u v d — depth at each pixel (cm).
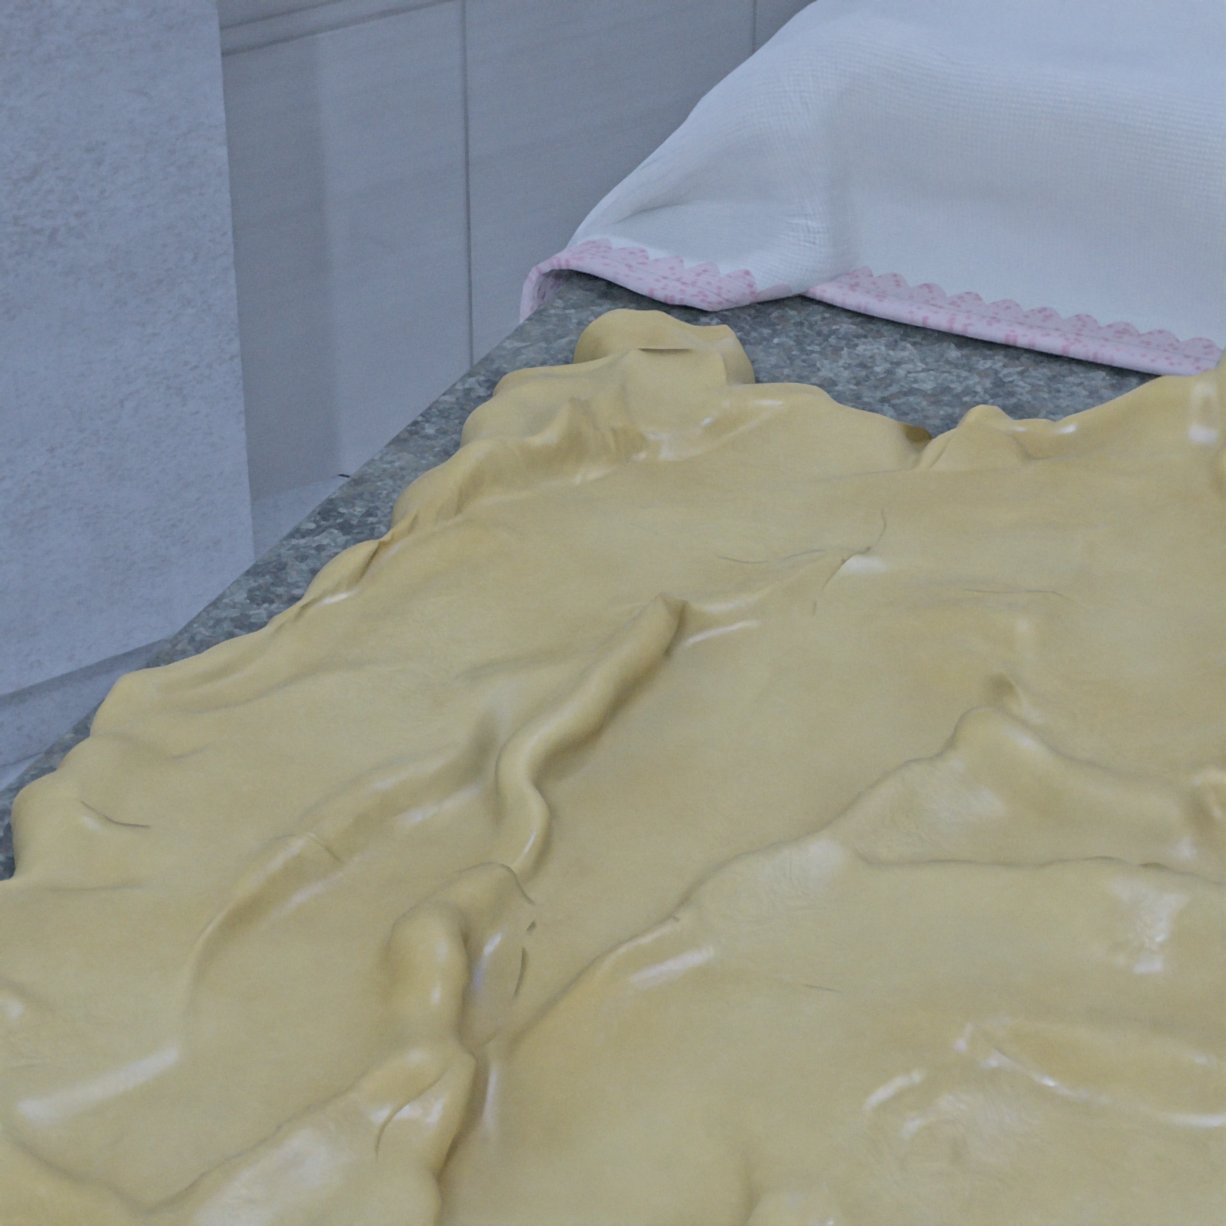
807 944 84.8
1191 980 82.4
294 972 84.7
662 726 94.7
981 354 121.0
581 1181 78.7
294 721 95.1
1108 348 120.0
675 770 92.6
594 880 88.0
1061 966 82.8
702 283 124.0
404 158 272.7
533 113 279.1
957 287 123.9
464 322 285.2
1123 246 120.6
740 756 93.2
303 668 99.6
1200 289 119.6
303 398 277.9
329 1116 77.7
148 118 218.7
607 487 108.0
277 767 92.8
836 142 122.8
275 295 271.0
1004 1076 79.4
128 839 89.8
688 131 124.6
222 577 241.2
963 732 92.0
